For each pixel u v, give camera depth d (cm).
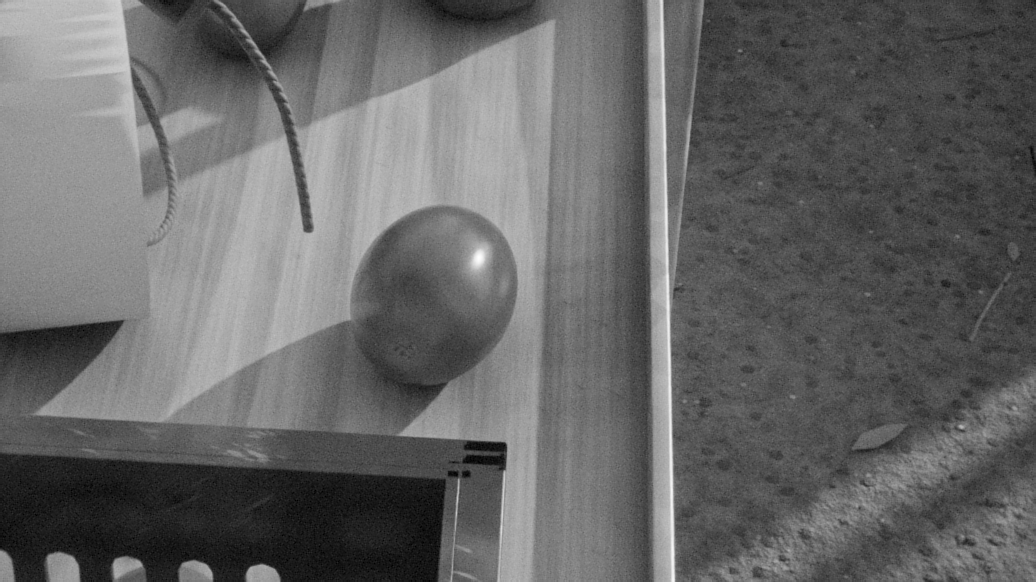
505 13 90.1
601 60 89.5
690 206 184.0
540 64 89.1
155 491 48.7
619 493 72.2
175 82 87.4
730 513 159.2
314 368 75.9
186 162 83.8
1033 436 166.0
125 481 48.5
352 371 75.9
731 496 160.4
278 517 49.0
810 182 187.0
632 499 72.1
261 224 81.3
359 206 82.3
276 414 74.3
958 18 205.6
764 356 171.3
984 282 178.6
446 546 46.7
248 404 74.6
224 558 49.9
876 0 207.2
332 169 83.8
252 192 82.6
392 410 74.6
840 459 163.6
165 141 81.8
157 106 86.2
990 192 187.0
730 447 164.0
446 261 72.8
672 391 168.1
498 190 83.3
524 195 83.1
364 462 48.4
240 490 48.6
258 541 49.5
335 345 76.8
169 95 86.8
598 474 72.8
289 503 48.8
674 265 106.1
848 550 157.0
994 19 205.8
